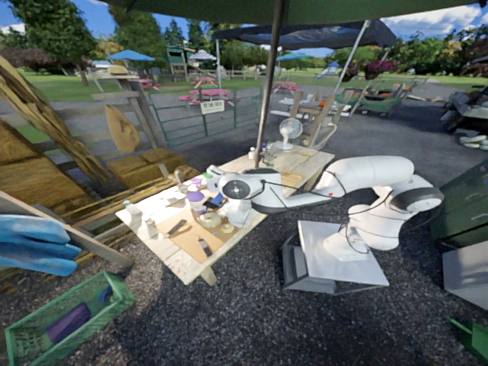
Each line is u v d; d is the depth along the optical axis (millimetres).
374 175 390
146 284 1290
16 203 645
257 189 412
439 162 3140
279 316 1140
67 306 1126
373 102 5893
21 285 1267
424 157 3316
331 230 1030
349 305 1202
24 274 1331
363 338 1055
